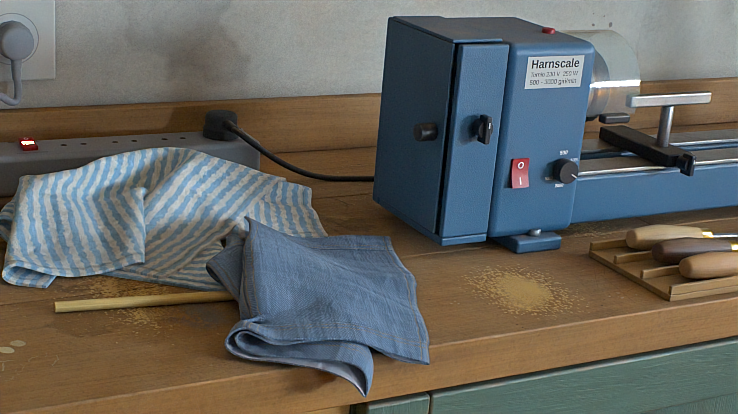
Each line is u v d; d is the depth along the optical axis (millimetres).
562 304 983
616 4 1507
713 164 1205
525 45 1033
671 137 1277
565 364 961
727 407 1085
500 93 1031
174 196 1048
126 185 1076
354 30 1345
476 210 1060
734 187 1226
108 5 1205
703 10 1578
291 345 846
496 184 1063
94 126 1217
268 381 831
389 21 1101
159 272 966
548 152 1077
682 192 1193
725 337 1042
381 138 1133
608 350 979
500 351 924
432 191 1051
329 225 1120
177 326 885
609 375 989
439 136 1033
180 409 805
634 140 1197
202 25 1258
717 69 1624
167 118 1251
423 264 1045
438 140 1035
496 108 1034
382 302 931
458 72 1006
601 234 1162
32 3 1160
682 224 1210
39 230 990
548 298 993
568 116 1075
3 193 1114
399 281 974
